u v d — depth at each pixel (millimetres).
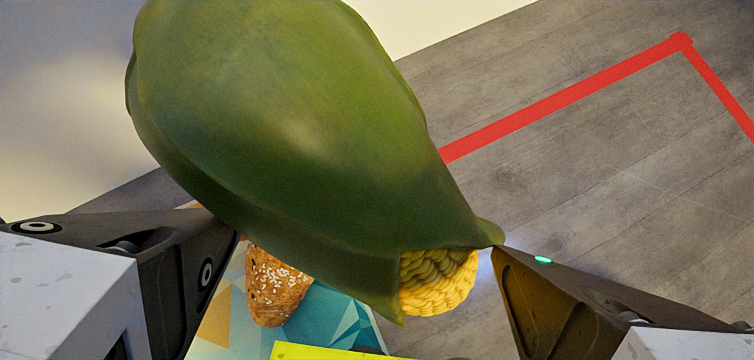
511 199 331
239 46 65
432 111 360
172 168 75
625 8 387
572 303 78
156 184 349
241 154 69
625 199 326
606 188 330
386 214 84
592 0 392
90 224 74
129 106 82
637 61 367
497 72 369
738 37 372
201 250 85
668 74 362
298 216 77
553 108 355
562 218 324
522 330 98
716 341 59
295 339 302
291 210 76
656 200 325
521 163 340
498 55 375
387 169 82
